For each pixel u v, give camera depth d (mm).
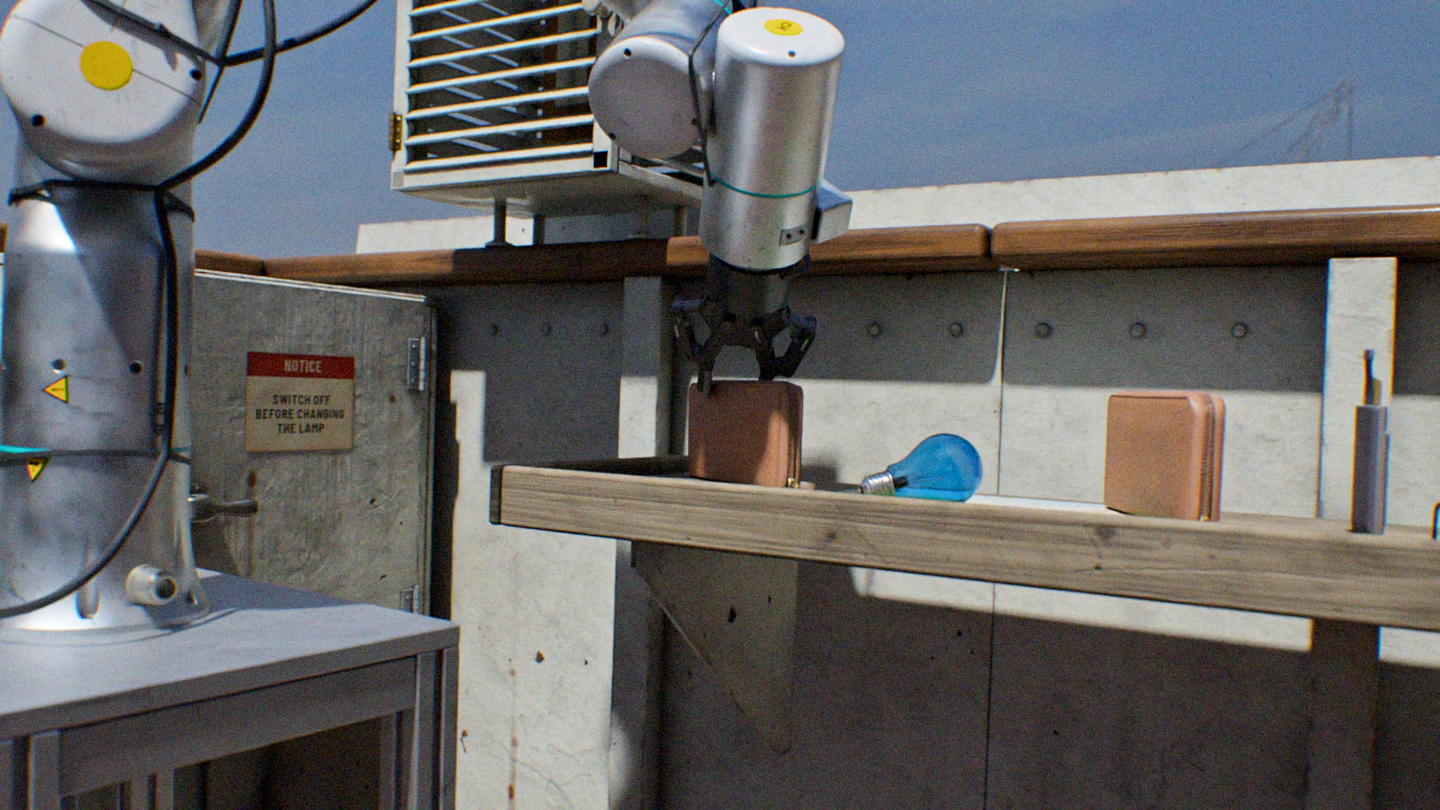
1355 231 934
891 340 1221
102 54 703
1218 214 993
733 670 1112
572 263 1355
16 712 584
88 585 766
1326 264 1007
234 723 690
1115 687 1100
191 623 802
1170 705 1074
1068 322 1125
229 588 940
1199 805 1060
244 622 812
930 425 1198
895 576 1218
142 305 783
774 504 858
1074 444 1121
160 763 652
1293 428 1021
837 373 1254
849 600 1245
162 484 801
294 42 781
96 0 697
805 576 1273
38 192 786
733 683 1113
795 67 846
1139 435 885
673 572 1014
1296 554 676
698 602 1052
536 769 1471
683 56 873
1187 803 1065
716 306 1041
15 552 763
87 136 701
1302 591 674
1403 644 975
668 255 1284
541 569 1467
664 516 909
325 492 1351
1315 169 1151
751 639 1140
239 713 693
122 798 1041
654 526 914
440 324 1560
